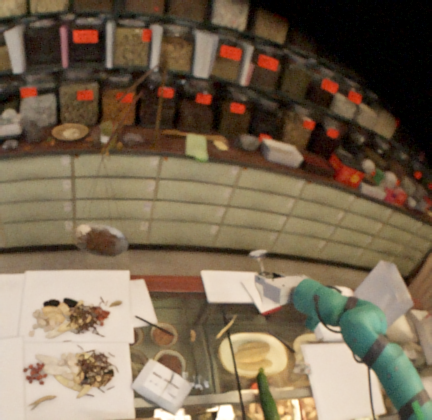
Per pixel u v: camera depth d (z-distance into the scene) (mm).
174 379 957
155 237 2261
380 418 1127
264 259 2462
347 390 975
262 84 1329
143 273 2354
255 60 1196
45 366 999
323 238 2133
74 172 1797
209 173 1741
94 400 969
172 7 976
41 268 2365
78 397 966
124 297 1118
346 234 2051
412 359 1226
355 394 968
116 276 1155
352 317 453
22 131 1681
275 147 1665
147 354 1476
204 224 2131
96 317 1059
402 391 373
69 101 1572
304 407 1142
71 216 2074
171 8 984
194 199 1936
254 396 988
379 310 446
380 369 417
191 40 1223
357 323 444
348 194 1697
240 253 2457
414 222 1740
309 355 1031
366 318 437
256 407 1117
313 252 2293
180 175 1771
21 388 980
